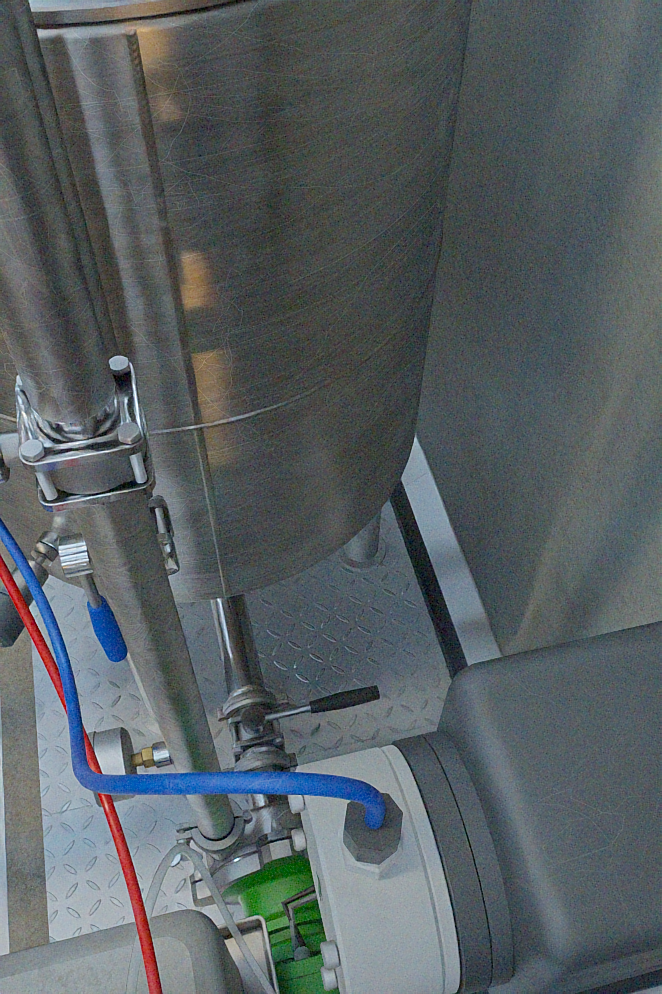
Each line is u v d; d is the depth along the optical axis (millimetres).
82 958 662
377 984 298
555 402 1053
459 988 317
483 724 311
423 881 299
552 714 312
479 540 1449
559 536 1119
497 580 1397
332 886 296
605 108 819
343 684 1466
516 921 294
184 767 816
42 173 328
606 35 794
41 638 490
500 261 1135
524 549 1251
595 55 819
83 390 410
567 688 318
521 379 1142
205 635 1515
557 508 1108
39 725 1424
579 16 833
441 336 1438
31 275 352
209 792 250
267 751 1190
